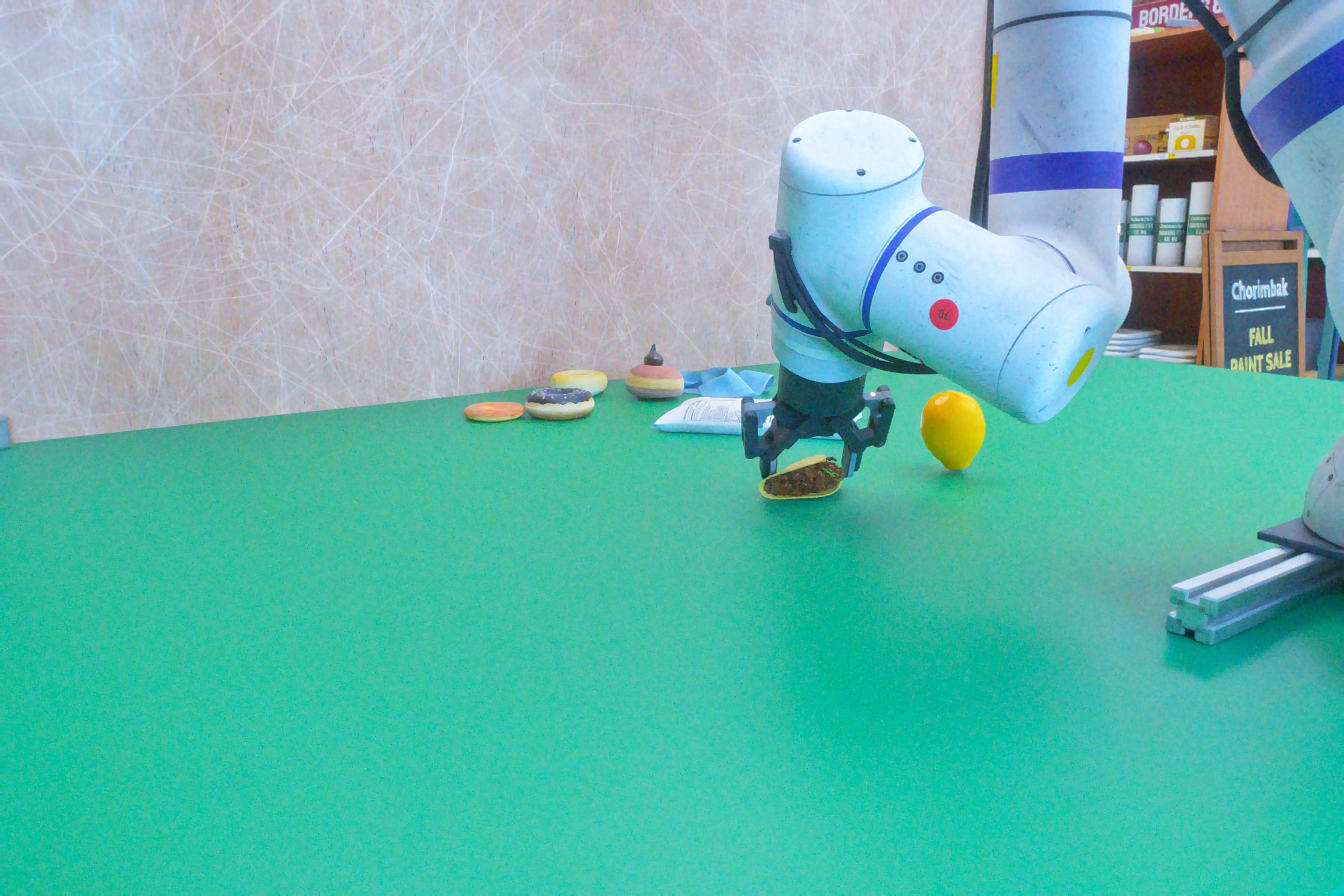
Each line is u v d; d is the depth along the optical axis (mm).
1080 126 682
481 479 973
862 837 388
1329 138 452
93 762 450
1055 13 670
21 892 359
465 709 499
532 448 1112
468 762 448
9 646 581
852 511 844
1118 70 683
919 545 750
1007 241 629
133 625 612
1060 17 670
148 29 1182
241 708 502
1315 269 5303
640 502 881
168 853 382
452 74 1394
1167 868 365
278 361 1336
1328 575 636
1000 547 742
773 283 735
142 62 1185
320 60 1295
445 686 525
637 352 1648
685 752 454
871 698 505
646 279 1632
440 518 839
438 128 1398
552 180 1508
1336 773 426
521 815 406
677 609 629
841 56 1771
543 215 1511
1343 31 432
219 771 442
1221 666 534
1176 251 3275
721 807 410
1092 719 479
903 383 1550
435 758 452
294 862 376
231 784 431
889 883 360
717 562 718
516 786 428
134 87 1185
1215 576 589
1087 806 406
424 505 881
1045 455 1042
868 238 644
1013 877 362
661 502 880
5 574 709
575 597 652
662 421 1187
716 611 624
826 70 1758
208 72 1226
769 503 872
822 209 641
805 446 1103
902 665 542
